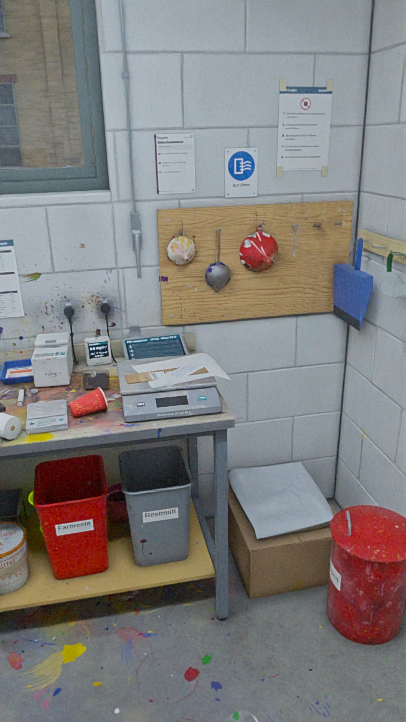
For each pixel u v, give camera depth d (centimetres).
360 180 220.4
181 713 175.7
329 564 221.3
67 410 181.0
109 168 199.6
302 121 206.3
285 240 220.0
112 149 196.9
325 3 192.8
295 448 262.0
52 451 169.1
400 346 202.7
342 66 201.9
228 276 216.7
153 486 226.3
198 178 206.7
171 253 209.5
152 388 177.5
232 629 206.0
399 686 182.1
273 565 215.1
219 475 184.2
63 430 168.4
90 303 216.3
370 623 193.2
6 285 207.0
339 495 271.3
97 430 167.9
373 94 202.9
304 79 201.0
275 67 197.5
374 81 201.3
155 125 196.8
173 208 208.1
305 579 221.6
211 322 229.7
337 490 273.2
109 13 181.0
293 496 231.9
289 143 208.4
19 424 165.4
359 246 212.7
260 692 181.8
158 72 190.6
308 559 217.8
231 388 242.9
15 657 196.6
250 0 187.8
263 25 191.5
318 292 231.4
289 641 200.3
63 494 219.2
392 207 198.5
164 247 211.4
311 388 251.2
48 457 237.7
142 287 218.1
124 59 185.5
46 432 167.5
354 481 253.0
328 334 242.6
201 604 217.7
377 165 205.6
